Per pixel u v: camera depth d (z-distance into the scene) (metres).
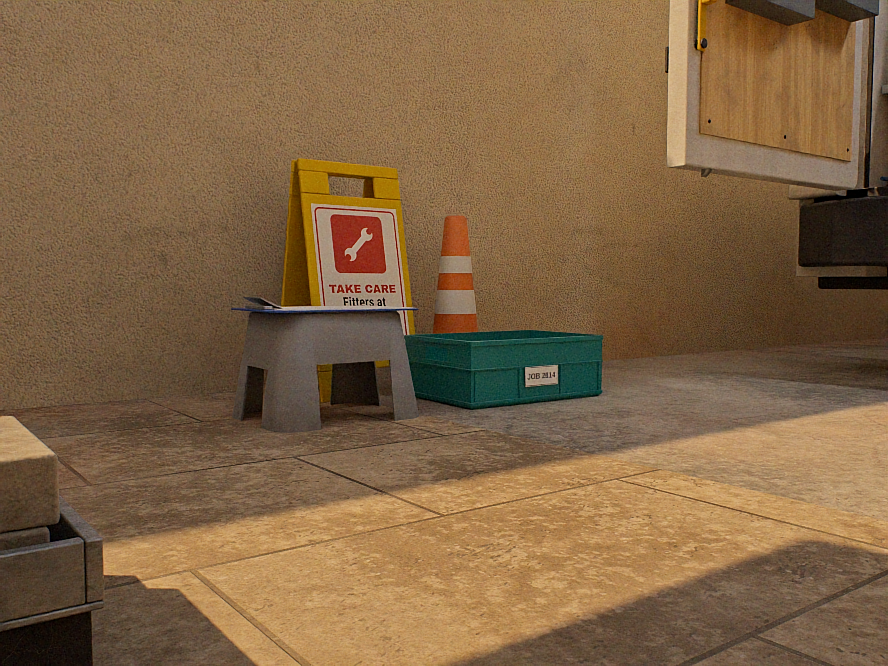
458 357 1.765
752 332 3.415
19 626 0.516
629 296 2.926
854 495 1.036
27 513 0.539
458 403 1.765
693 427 1.529
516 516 0.939
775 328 3.521
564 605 0.679
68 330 1.792
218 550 0.817
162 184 1.899
